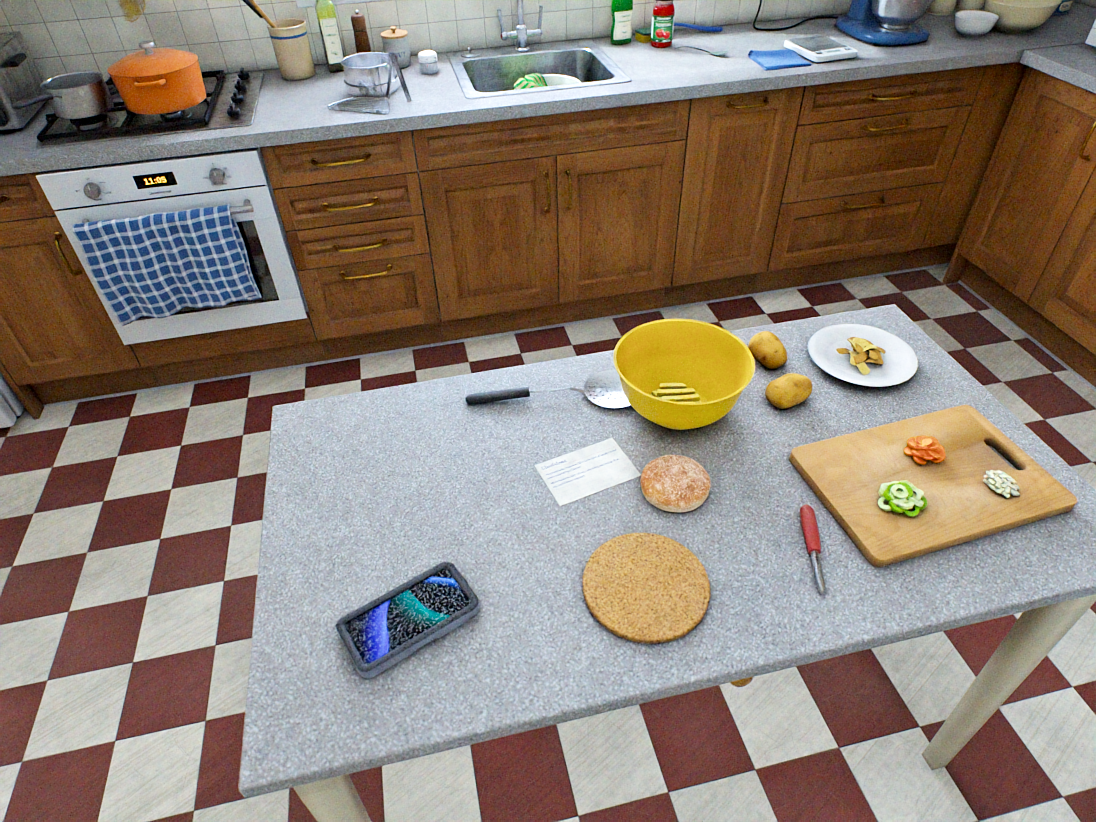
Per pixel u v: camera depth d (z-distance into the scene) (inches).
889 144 101.06
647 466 45.46
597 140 91.06
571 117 88.39
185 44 93.62
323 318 98.94
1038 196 97.52
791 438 48.53
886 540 40.99
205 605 75.85
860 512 42.58
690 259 106.23
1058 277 96.57
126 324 88.48
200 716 66.81
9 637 73.69
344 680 36.46
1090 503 43.55
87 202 80.71
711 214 102.03
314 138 81.75
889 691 66.58
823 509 43.84
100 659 71.51
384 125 82.53
